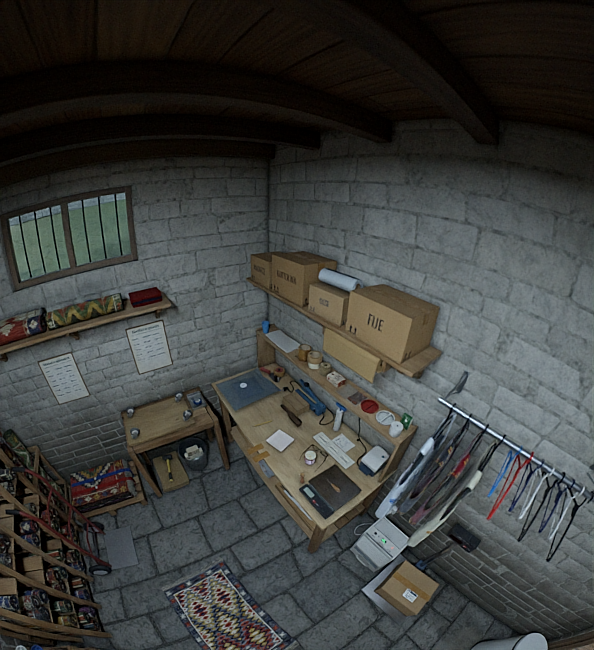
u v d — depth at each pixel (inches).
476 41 9.97
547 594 19.24
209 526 70.89
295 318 85.47
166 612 40.37
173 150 54.86
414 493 40.35
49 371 57.60
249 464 96.85
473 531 41.39
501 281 32.85
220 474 91.30
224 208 73.87
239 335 96.29
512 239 29.53
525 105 16.50
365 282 57.78
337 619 42.98
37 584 20.21
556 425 26.86
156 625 35.59
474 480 27.76
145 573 50.50
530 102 15.27
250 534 69.93
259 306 96.40
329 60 20.03
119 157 47.72
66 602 23.88
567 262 22.88
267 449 67.69
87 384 67.10
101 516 64.39
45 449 61.75
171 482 82.41
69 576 39.28
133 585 45.51
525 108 17.21
